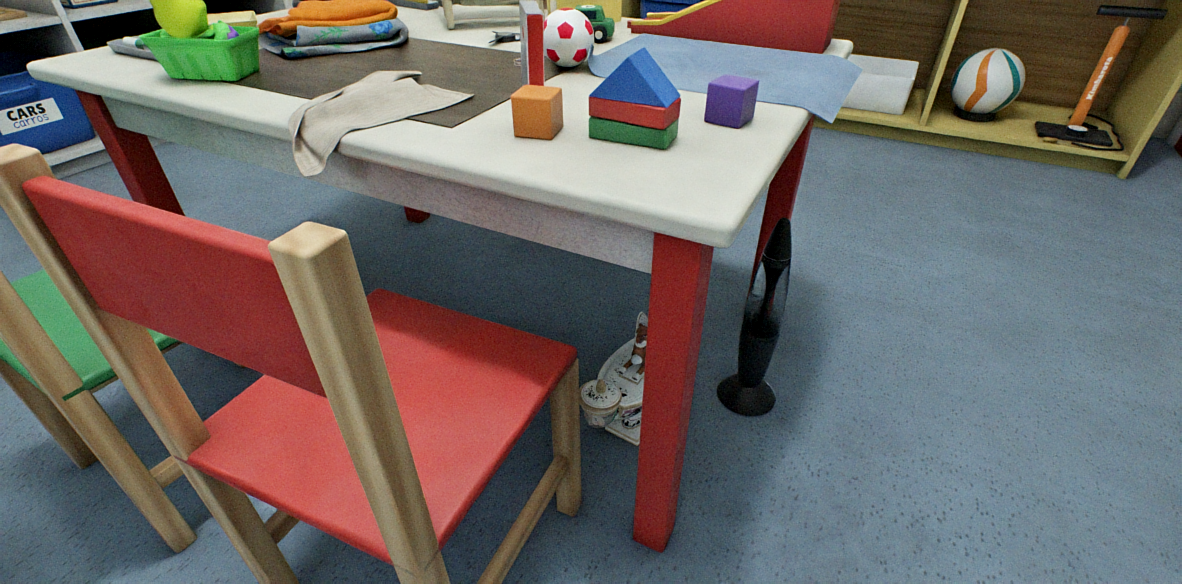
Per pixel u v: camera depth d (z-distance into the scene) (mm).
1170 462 893
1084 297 1237
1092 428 947
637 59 518
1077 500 839
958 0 1800
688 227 446
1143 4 1803
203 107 656
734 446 918
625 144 556
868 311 1198
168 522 746
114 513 823
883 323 1167
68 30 1615
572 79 728
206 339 385
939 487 857
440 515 483
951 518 816
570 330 1149
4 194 376
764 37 848
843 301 1226
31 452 909
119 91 716
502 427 560
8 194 373
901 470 881
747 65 774
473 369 625
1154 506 831
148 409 498
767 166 518
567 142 560
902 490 853
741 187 481
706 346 1111
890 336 1134
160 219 333
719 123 596
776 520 814
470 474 516
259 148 714
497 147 550
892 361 1077
